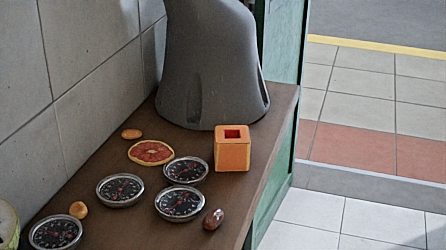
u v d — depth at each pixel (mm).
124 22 905
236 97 927
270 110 1010
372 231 1844
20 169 672
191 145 891
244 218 723
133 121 961
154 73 1080
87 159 853
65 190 770
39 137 705
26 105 664
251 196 768
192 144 894
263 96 1011
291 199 2006
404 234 1829
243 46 907
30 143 686
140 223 708
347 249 1760
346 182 2110
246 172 822
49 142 732
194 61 900
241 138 804
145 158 843
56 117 742
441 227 1862
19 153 664
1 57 599
